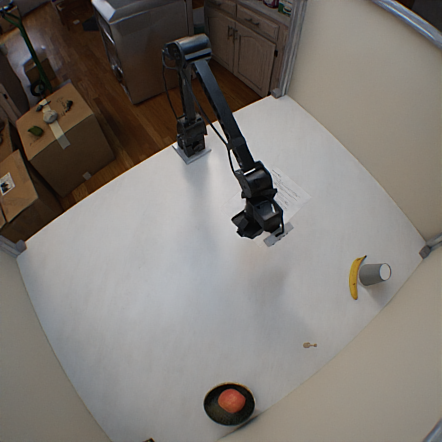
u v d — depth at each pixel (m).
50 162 1.594
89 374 0.827
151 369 0.850
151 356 0.869
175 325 0.915
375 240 1.038
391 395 0.387
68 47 2.810
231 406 0.724
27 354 0.674
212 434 0.758
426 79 0.650
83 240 1.028
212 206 1.089
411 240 1.038
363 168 1.172
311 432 0.465
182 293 0.960
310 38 0.968
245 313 0.935
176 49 0.631
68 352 0.854
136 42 1.722
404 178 0.991
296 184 1.131
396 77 0.755
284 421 0.616
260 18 1.555
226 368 0.859
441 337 0.414
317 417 0.520
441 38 0.479
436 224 0.935
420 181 0.918
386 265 0.880
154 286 0.967
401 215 1.083
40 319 0.895
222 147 1.198
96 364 0.845
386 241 1.037
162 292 0.959
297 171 1.156
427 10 1.998
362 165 1.179
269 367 0.859
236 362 0.867
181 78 0.800
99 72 2.512
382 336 0.698
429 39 0.519
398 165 0.985
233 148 0.730
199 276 0.984
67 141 1.582
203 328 0.913
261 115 1.277
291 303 0.947
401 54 0.674
